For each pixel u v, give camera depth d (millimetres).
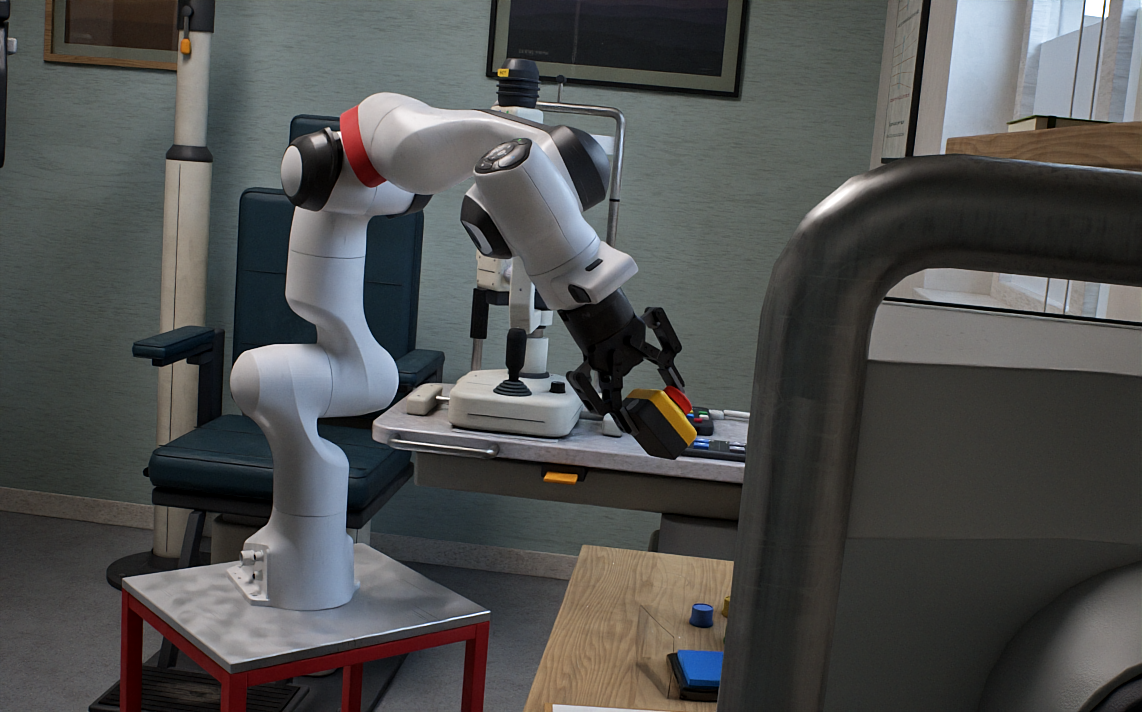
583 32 3707
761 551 210
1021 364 380
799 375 204
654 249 3784
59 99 3896
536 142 1512
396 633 1895
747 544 212
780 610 209
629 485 2167
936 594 319
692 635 1520
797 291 202
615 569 1736
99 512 4076
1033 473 222
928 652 322
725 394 3828
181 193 3445
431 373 2997
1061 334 411
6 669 2965
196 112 3436
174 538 3602
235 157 3868
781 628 210
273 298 3199
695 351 3818
